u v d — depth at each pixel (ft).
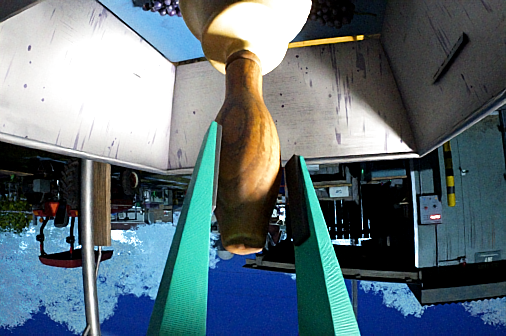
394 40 1.923
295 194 0.335
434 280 14.349
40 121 1.512
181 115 2.718
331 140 2.496
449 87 1.429
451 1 1.082
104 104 1.947
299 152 2.579
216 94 2.602
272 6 0.496
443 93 1.525
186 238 0.223
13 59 1.268
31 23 1.301
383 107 2.337
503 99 0.997
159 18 1.935
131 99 2.189
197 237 0.228
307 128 2.513
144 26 2.010
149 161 2.585
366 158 2.446
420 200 14.639
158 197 54.320
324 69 2.363
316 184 22.761
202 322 0.186
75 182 20.998
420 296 13.026
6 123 1.319
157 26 2.026
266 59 0.532
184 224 0.231
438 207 14.370
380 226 23.040
